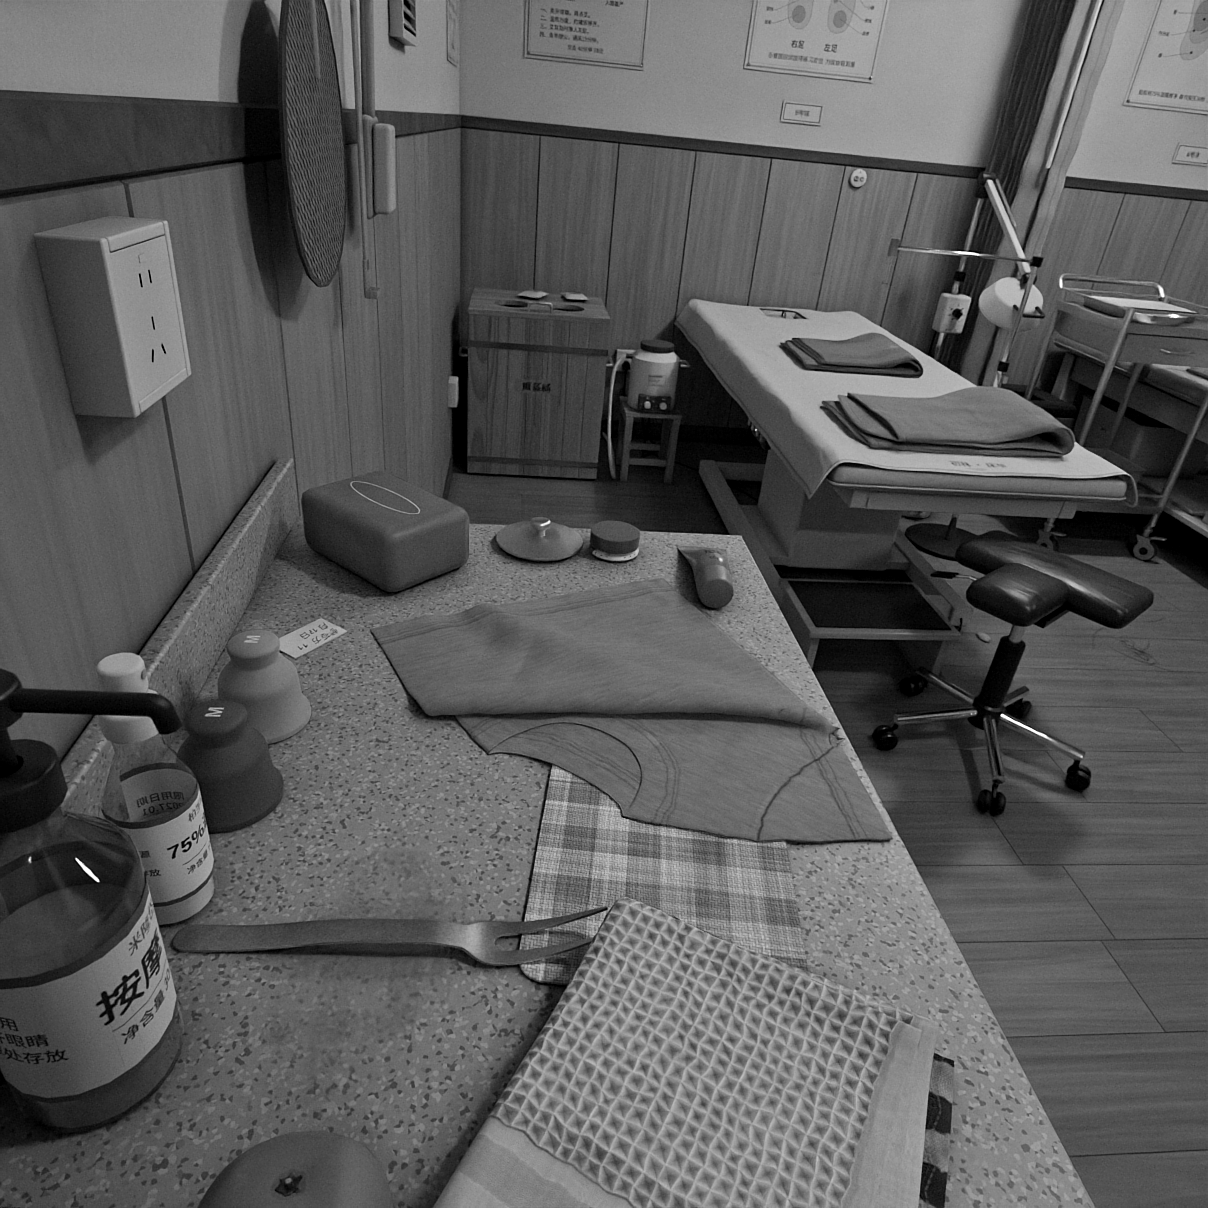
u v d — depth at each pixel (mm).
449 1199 296
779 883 468
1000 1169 348
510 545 794
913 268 3523
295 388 868
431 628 660
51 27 405
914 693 2181
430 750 544
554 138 3170
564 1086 336
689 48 3066
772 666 667
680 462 3573
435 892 445
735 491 3335
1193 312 2789
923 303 3600
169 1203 311
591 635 673
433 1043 373
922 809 1802
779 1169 315
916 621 2156
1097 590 1723
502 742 555
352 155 1124
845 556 2699
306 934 407
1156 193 3455
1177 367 3162
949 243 3485
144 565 520
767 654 682
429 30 2027
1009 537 1928
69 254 394
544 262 3386
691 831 497
